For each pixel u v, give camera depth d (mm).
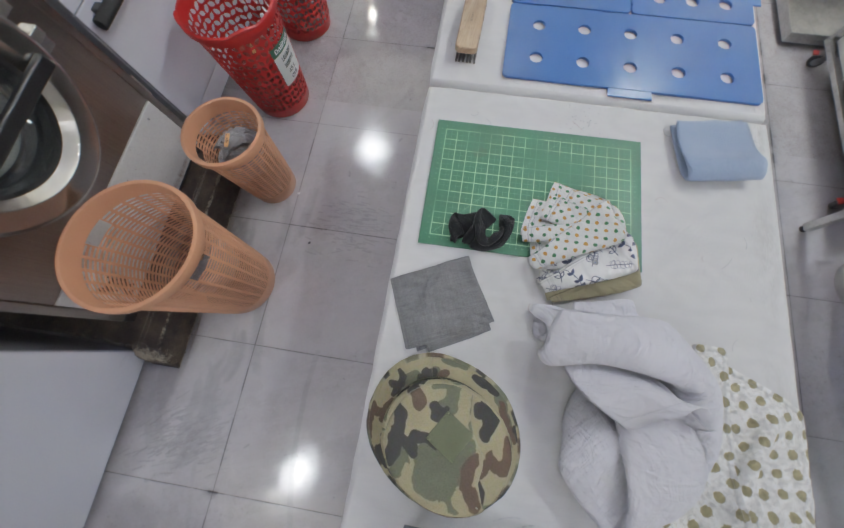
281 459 1320
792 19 1739
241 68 1499
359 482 543
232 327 1458
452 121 713
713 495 515
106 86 1101
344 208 1595
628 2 784
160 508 1284
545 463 546
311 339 1439
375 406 551
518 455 540
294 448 1330
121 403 1320
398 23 1883
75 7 1072
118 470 1321
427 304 610
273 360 1419
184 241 1311
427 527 525
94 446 1238
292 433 1344
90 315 1158
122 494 1299
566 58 746
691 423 452
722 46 756
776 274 619
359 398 1374
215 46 1280
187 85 1525
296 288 1498
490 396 549
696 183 669
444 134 705
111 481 1311
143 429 1358
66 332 1326
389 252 1534
